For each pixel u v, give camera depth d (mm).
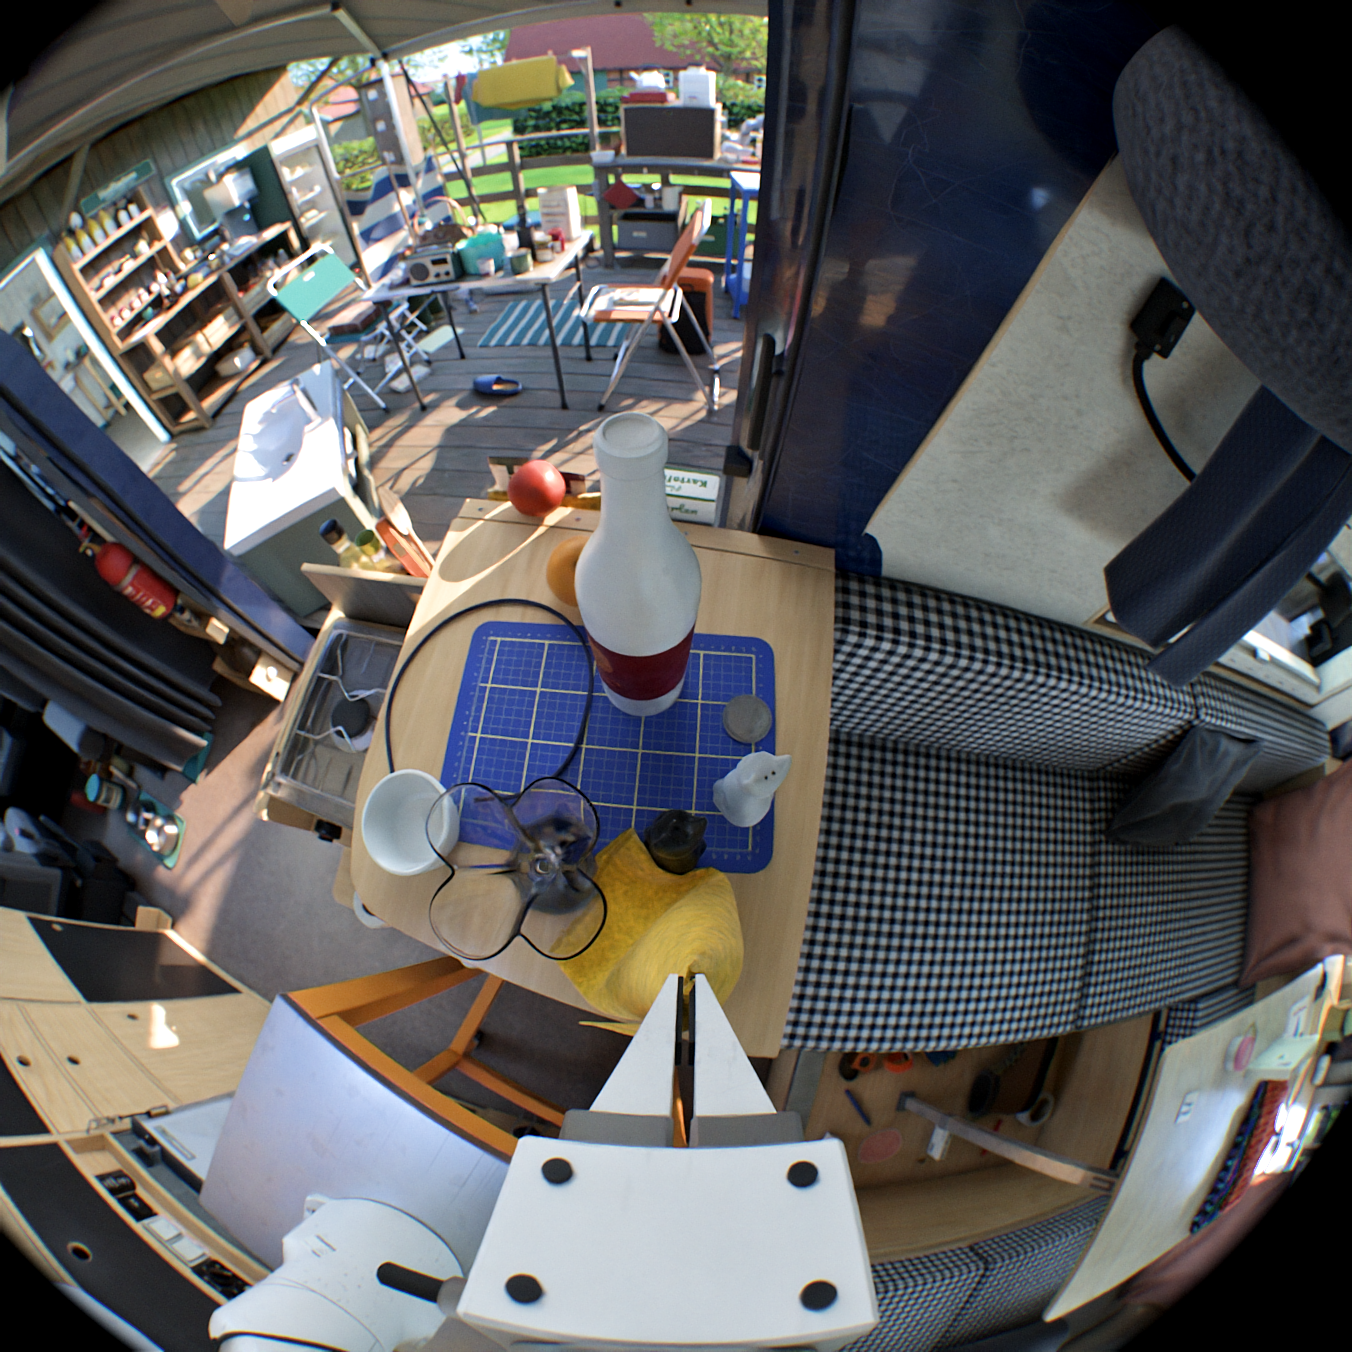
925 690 564
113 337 1668
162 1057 557
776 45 187
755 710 446
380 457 2116
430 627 508
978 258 198
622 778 430
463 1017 1154
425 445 2119
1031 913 587
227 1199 201
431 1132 277
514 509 570
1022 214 154
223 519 2070
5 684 901
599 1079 1071
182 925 1231
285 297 1644
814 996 583
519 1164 65
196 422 2510
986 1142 507
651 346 2366
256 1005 1069
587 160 2499
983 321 240
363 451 2030
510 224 2631
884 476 417
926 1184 646
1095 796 660
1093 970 520
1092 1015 482
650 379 2226
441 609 516
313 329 2973
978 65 79
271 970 1190
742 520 784
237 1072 687
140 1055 509
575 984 354
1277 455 110
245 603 1317
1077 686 473
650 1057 111
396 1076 321
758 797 325
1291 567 137
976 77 87
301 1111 274
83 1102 260
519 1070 1086
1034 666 482
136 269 1639
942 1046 522
